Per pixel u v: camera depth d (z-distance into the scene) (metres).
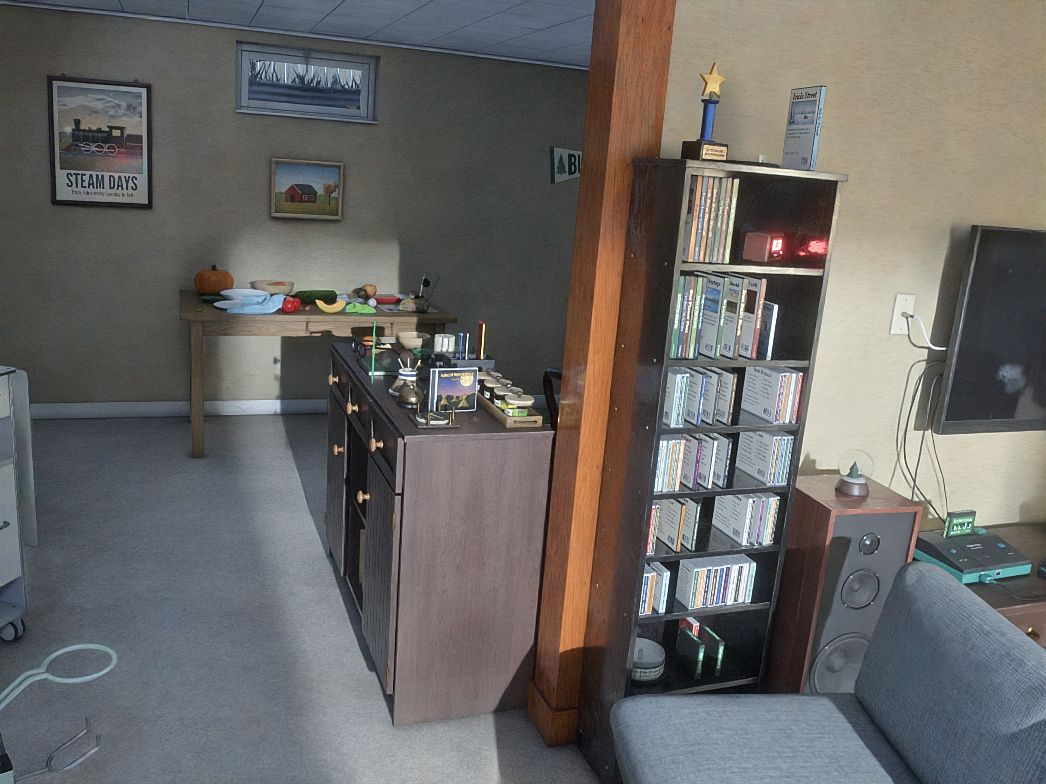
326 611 3.119
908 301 2.536
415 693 2.504
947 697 1.613
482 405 2.618
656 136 2.129
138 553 3.437
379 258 5.406
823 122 2.296
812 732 1.833
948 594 1.729
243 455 4.641
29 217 4.699
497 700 2.606
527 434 2.410
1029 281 2.515
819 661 2.289
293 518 3.892
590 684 2.394
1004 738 1.463
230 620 3.005
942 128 2.432
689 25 2.102
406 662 2.469
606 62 2.094
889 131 2.374
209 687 2.618
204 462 4.491
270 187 5.086
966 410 2.555
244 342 5.255
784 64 2.215
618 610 2.234
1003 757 1.458
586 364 2.225
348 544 3.147
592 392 2.245
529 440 2.426
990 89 2.456
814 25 2.216
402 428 2.352
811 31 2.218
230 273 5.129
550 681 2.473
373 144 5.223
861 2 2.246
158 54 4.715
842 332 2.489
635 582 2.148
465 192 5.485
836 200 2.060
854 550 2.230
